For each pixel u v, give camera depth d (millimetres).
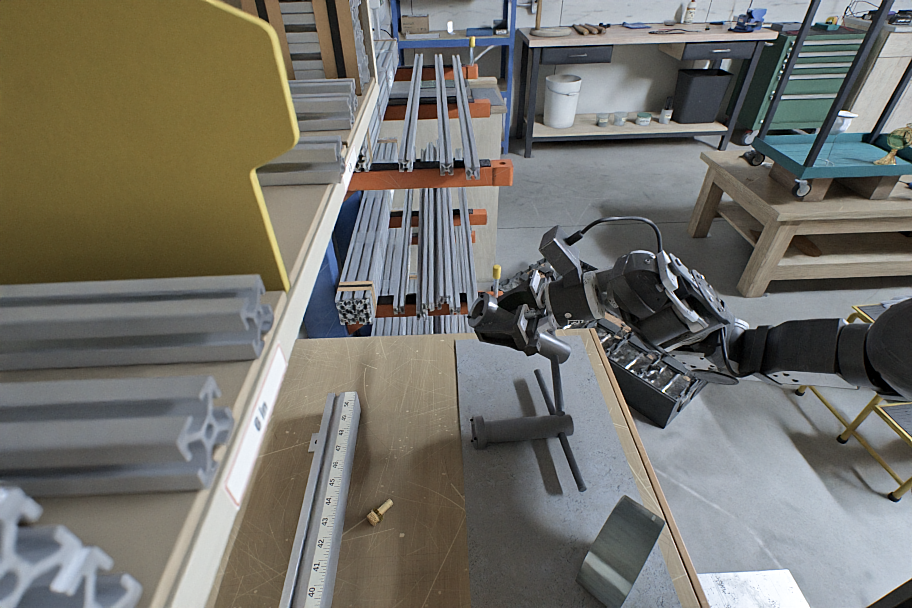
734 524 1459
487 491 618
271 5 439
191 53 157
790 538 1422
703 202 2691
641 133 3800
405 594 525
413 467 651
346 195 941
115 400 137
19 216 194
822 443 1681
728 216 2623
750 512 1488
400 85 2002
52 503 138
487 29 3498
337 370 802
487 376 780
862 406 1806
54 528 96
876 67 3560
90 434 127
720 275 2514
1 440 126
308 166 315
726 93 4151
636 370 1799
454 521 590
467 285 1114
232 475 155
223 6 150
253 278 184
